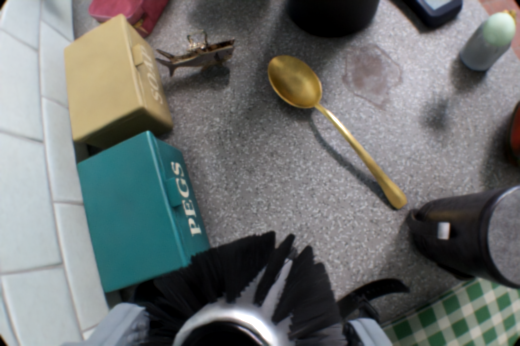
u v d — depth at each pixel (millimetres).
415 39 321
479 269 167
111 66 302
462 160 288
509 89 288
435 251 232
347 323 90
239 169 335
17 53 289
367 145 311
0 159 233
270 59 353
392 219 292
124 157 276
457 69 305
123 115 287
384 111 314
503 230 154
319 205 309
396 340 264
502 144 281
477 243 161
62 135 333
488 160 282
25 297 208
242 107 348
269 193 322
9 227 219
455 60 307
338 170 312
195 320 69
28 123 282
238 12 376
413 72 315
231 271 77
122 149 279
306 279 79
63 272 261
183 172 328
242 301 76
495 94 291
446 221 209
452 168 288
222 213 329
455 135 293
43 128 306
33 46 322
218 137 347
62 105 353
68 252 278
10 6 280
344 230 300
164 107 349
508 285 149
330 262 297
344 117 321
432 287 272
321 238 303
